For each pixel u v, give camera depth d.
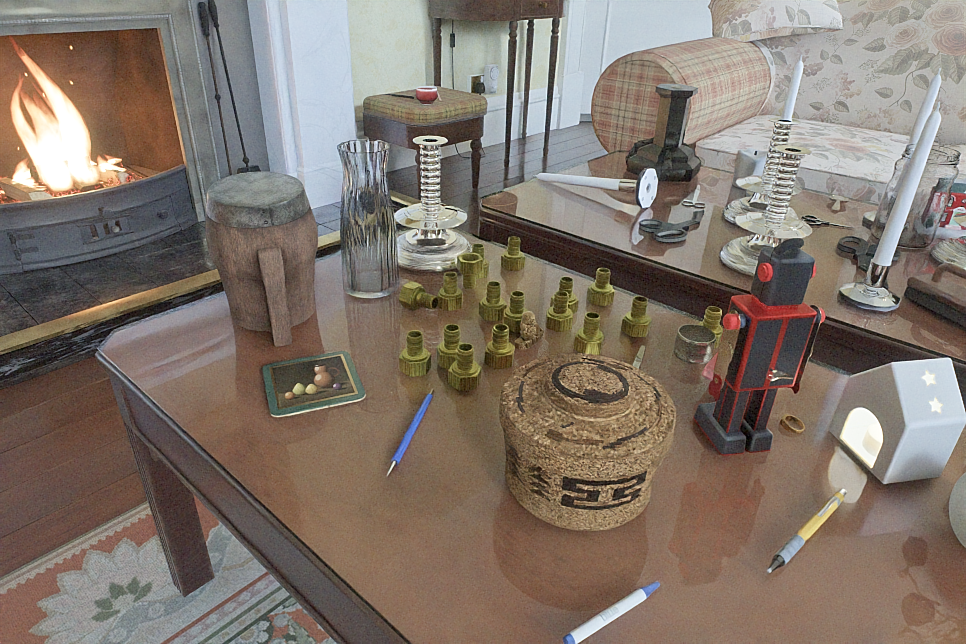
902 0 1.934
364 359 0.769
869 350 0.864
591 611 0.479
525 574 0.506
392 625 0.466
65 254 1.938
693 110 1.703
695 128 1.767
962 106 1.854
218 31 2.093
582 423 0.510
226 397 0.697
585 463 0.489
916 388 0.573
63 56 2.023
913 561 0.528
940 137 1.900
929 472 0.599
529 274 0.989
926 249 1.121
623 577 0.506
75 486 1.171
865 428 0.661
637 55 1.718
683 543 0.538
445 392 0.715
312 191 2.408
